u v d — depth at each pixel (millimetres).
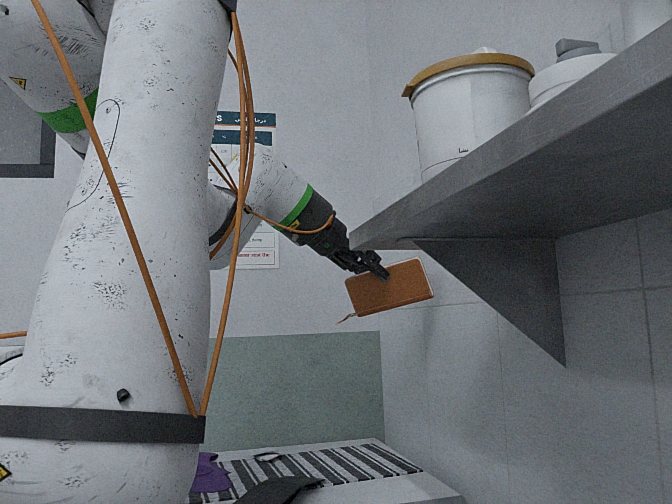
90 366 311
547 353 661
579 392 637
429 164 553
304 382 1334
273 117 1414
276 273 1358
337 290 1389
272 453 1144
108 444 300
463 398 936
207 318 381
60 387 306
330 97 1463
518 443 765
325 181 1425
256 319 1330
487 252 659
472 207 466
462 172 399
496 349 827
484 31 867
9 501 302
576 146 303
